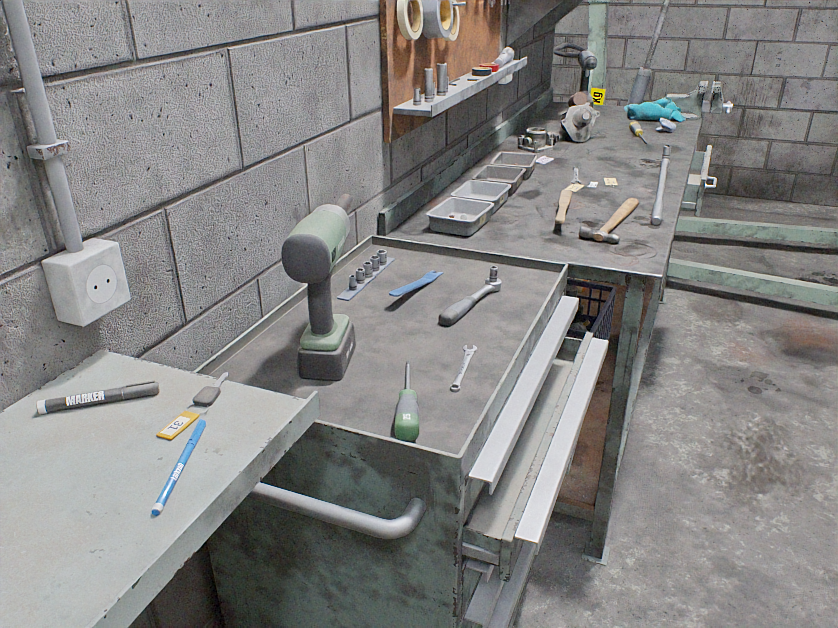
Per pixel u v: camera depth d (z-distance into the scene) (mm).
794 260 3842
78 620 571
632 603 1845
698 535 2056
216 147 1120
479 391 1077
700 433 2486
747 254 3922
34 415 825
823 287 3190
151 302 1042
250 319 1293
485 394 1069
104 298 896
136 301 1013
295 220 1380
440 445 961
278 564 1159
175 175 1044
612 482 1841
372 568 1070
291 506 966
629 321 1625
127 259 983
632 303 1603
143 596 600
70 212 851
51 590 598
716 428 2511
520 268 1488
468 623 1133
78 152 876
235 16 1108
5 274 814
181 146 1045
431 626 1076
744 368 2865
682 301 3411
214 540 1200
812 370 2847
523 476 1180
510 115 2705
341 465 996
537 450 1140
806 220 4398
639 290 1583
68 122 854
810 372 2834
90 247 886
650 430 2504
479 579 1156
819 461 2345
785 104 4473
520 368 1170
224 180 1157
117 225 959
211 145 1108
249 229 1242
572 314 1393
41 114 793
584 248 1660
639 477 2283
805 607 1829
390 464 958
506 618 1295
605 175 2189
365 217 1670
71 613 577
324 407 1043
